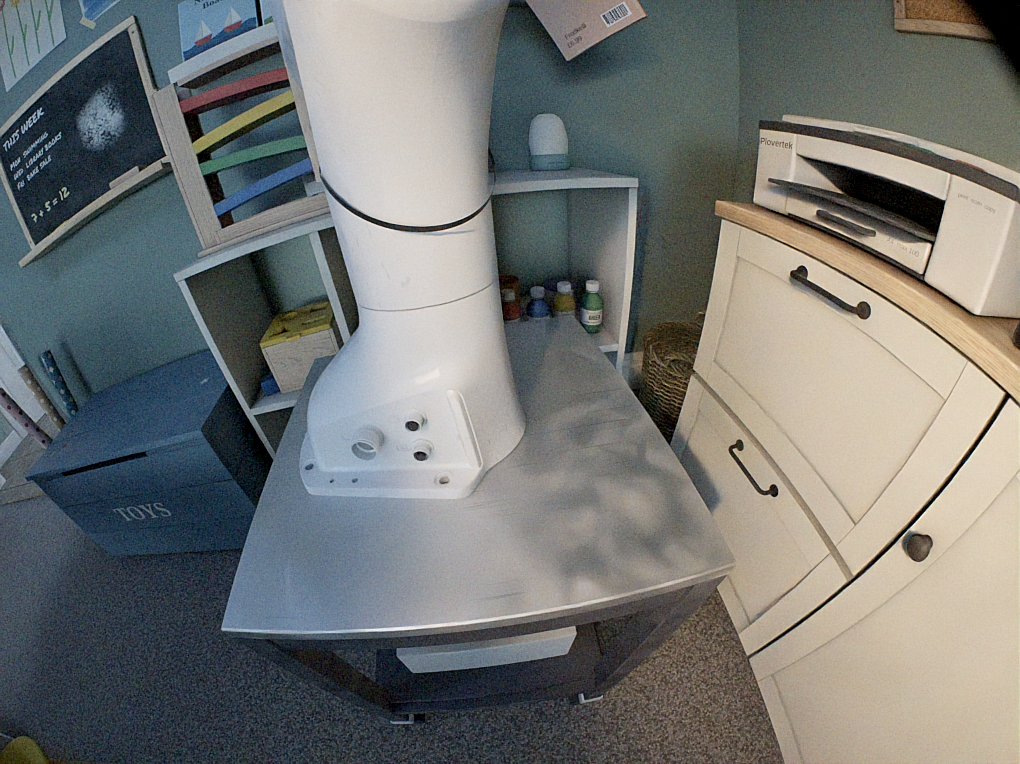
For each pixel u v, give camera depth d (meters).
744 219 0.396
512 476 0.299
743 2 0.362
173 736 0.621
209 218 0.612
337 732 0.633
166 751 0.590
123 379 1.104
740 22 0.416
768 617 0.465
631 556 0.227
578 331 0.453
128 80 0.492
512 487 0.291
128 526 0.921
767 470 0.473
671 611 0.248
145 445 0.697
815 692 0.328
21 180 0.555
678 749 0.484
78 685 0.703
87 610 0.909
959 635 0.119
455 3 0.083
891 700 0.188
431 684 0.506
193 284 0.625
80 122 0.520
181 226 0.805
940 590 0.157
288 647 0.258
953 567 0.144
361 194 0.180
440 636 0.238
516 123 0.712
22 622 0.872
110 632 0.844
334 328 0.772
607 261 0.707
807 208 0.302
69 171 0.600
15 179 0.544
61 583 1.007
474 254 0.216
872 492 0.269
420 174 0.169
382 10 0.083
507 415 0.305
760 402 0.478
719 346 0.561
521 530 0.261
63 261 0.777
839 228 0.263
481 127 0.164
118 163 0.635
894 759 0.148
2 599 0.961
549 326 0.473
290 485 0.336
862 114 0.278
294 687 0.714
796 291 0.351
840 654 0.296
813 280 0.311
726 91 0.577
